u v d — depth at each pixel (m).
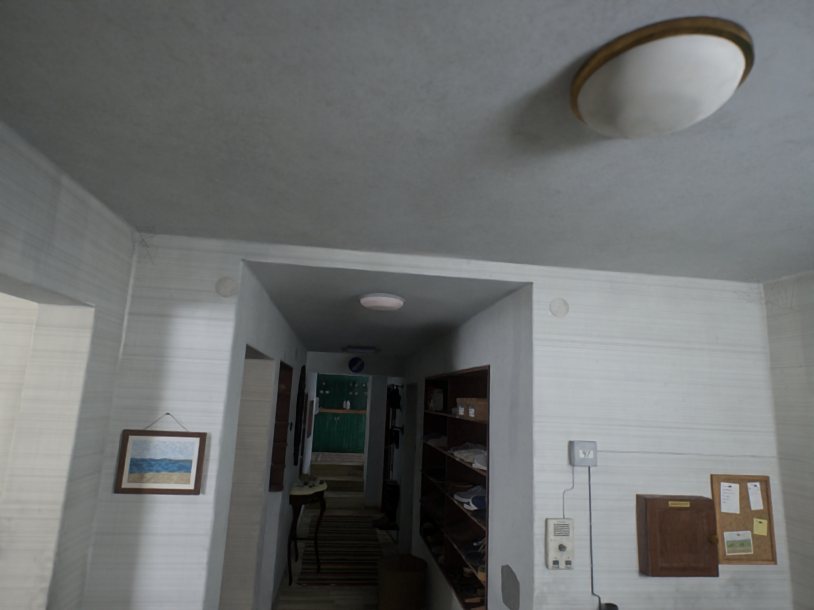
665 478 2.023
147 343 1.857
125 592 1.701
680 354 2.131
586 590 1.902
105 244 1.677
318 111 1.038
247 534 2.948
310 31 0.810
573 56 0.840
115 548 1.721
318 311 3.099
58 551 1.516
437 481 3.774
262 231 1.840
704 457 2.062
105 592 1.693
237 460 3.015
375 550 5.747
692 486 2.033
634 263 2.022
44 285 1.353
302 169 1.314
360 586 4.654
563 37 0.798
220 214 1.682
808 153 1.117
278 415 4.312
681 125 0.893
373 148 1.183
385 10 0.759
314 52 0.859
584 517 1.951
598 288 2.138
